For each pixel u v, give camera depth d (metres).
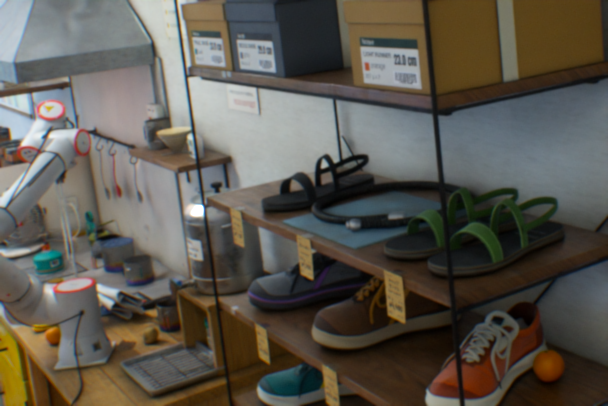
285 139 2.552
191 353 2.677
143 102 3.425
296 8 1.680
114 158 3.845
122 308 3.024
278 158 2.609
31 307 2.688
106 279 3.455
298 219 1.828
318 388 2.111
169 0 3.064
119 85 3.620
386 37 1.388
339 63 1.739
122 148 3.732
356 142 2.243
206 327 2.760
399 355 1.754
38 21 3.176
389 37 1.382
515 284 1.417
